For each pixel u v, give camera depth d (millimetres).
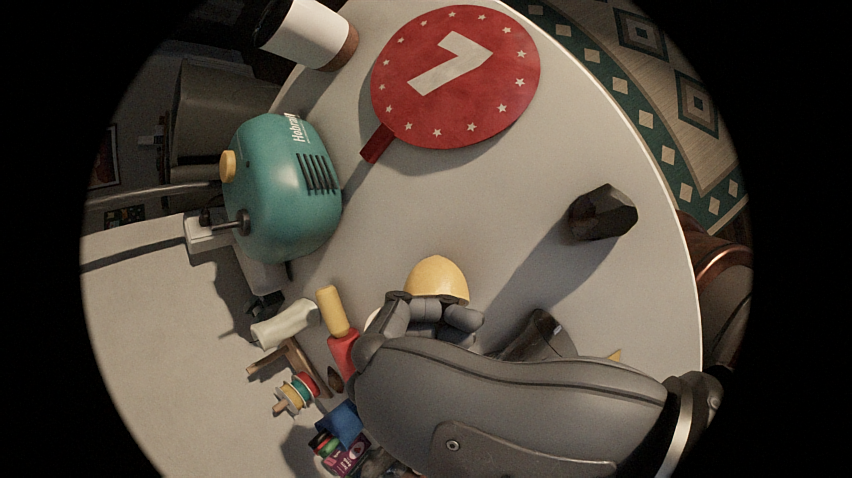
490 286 210
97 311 153
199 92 379
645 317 141
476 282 216
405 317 85
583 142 140
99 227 879
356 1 180
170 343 290
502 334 216
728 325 132
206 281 425
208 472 198
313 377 418
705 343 178
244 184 194
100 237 192
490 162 182
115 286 211
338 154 254
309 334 393
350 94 225
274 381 448
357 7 183
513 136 166
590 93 122
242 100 532
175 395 244
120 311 208
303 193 204
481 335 228
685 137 395
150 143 1033
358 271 285
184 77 329
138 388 179
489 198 191
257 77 1413
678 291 119
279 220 196
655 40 295
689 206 461
